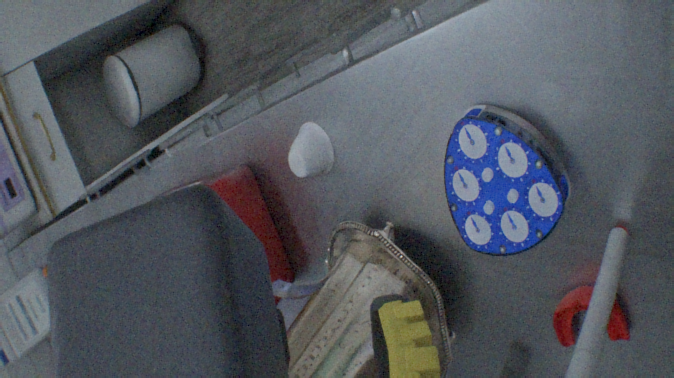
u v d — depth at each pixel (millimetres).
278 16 1765
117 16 1805
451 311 502
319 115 515
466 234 427
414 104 439
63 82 2039
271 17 1788
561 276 407
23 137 1499
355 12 1558
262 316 63
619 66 318
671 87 299
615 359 400
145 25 2250
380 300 196
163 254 53
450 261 479
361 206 527
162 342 51
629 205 347
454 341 516
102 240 55
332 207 555
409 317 187
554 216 368
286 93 997
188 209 55
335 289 470
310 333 438
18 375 1753
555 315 404
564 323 418
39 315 1624
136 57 1910
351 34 579
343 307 450
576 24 327
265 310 65
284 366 67
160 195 747
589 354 274
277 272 619
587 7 317
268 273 72
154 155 2259
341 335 432
